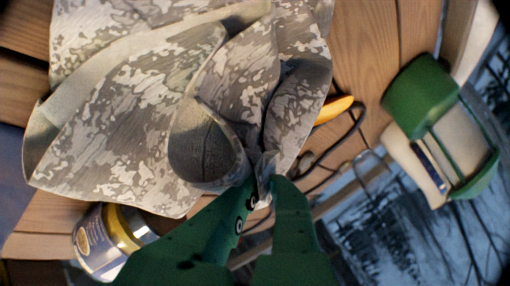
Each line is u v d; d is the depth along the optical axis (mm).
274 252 75
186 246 80
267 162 113
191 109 111
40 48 78
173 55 111
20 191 130
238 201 104
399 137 487
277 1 107
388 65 268
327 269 53
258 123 126
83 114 94
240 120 126
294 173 420
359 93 291
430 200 459
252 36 100
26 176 91
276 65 131
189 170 117
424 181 463
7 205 128
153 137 135
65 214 187
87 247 167
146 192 139
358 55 219
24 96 89
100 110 102
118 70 99
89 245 167
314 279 50
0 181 110
